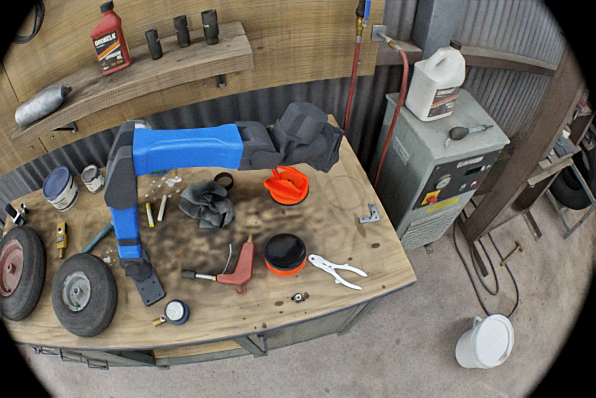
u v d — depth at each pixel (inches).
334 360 52.10
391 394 46.25
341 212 32.89
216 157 18.57
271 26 29.82
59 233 29.52
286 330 35.40
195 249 30.18
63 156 38.77
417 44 38.92
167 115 40.63
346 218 32.41
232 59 22.95
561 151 40.43
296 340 46.88
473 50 41.51
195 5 25.06
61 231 29.62
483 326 44.13
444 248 66.52
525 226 68.56
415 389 46.19
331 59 35.53
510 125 68.74
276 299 27.05
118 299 26.11
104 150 41.56
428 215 49.37
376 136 58.41
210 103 41.47
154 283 27.18
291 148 20.56
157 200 33.97
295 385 48.94
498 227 69.14
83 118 30.35
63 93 19.24
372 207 33.01
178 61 22.68
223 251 30.09
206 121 44.18
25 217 31.80
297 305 26.67
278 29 30.36
